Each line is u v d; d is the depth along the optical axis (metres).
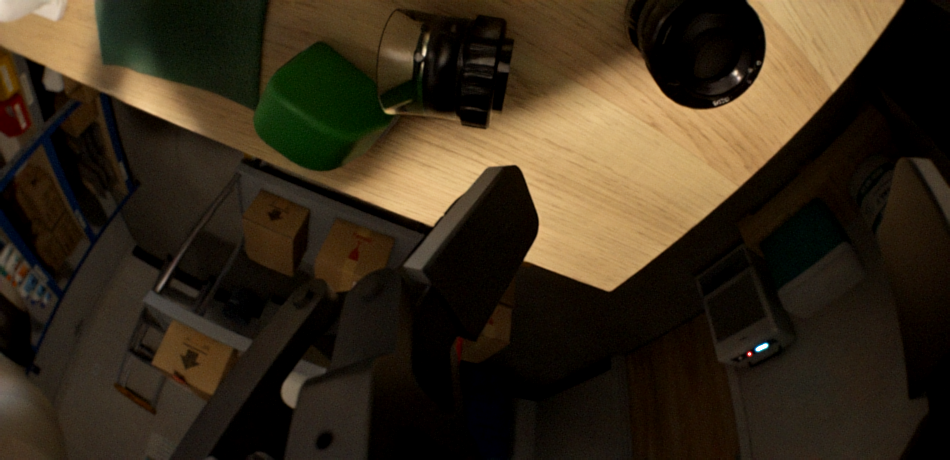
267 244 1.391
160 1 0.163
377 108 0.206
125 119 1.304
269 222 1.327
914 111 0.567
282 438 0.053
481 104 0.162
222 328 0.933
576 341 2.427
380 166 0.273
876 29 0.127
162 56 0.197
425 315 0.063
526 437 2.999
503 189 0.080
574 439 2.535
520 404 3.195
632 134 0.229
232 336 0.936
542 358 2.696
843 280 0.956
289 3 0.180
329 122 0.173
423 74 0.157
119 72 0.206
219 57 0.203
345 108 0.186
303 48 0.203
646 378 2.245
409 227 1.701
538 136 0.240
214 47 0.197
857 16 0.128
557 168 0.258
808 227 1.104
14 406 0.072
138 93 0.225
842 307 1.109
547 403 3.106
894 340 0.788
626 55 0.191
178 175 1.592
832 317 1.145
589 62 0.197
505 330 1.525
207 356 0.915
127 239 2.136
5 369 0.093
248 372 0.054
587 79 0.206
